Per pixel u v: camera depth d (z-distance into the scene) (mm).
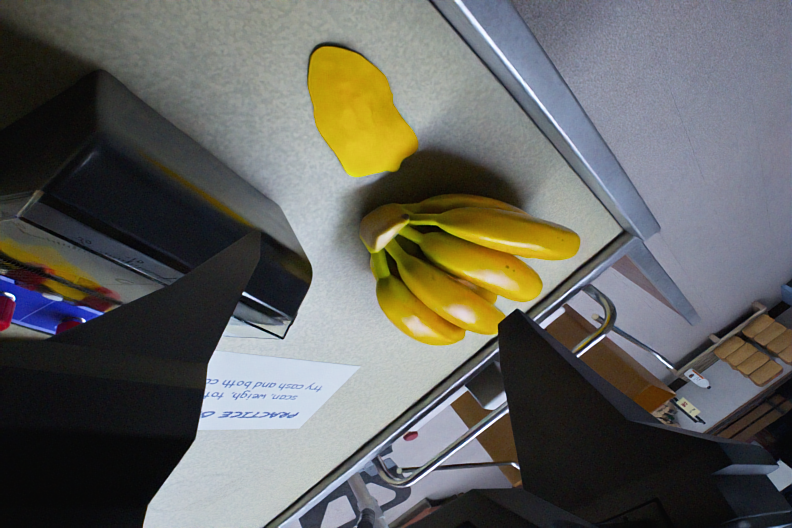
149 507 397
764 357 3713
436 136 262
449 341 327
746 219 2516
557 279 443
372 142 239
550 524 62
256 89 199
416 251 286
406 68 224
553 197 351
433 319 302
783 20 1480
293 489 505
